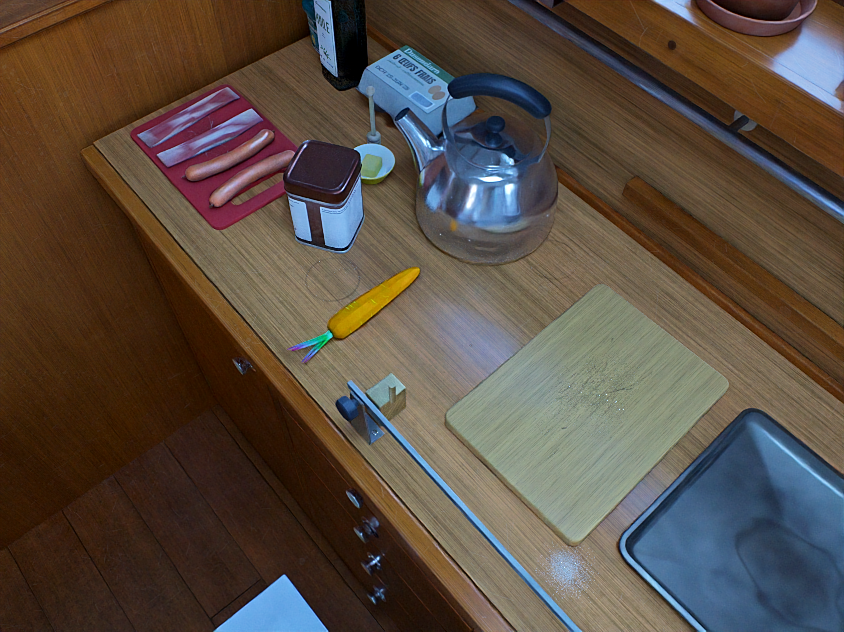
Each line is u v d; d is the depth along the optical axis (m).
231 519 1.686
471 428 0.814
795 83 0.623
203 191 1.016
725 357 0.889
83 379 1.451
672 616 0.725
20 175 1.065
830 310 0.810
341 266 0.957
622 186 0.963
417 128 0.912
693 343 0.899
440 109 1.024
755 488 0.796
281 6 1.180
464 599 0.731
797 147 0.652
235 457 1.769
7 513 1.566
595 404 0.832
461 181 0.881
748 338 0.904
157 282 1.412
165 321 1.504
